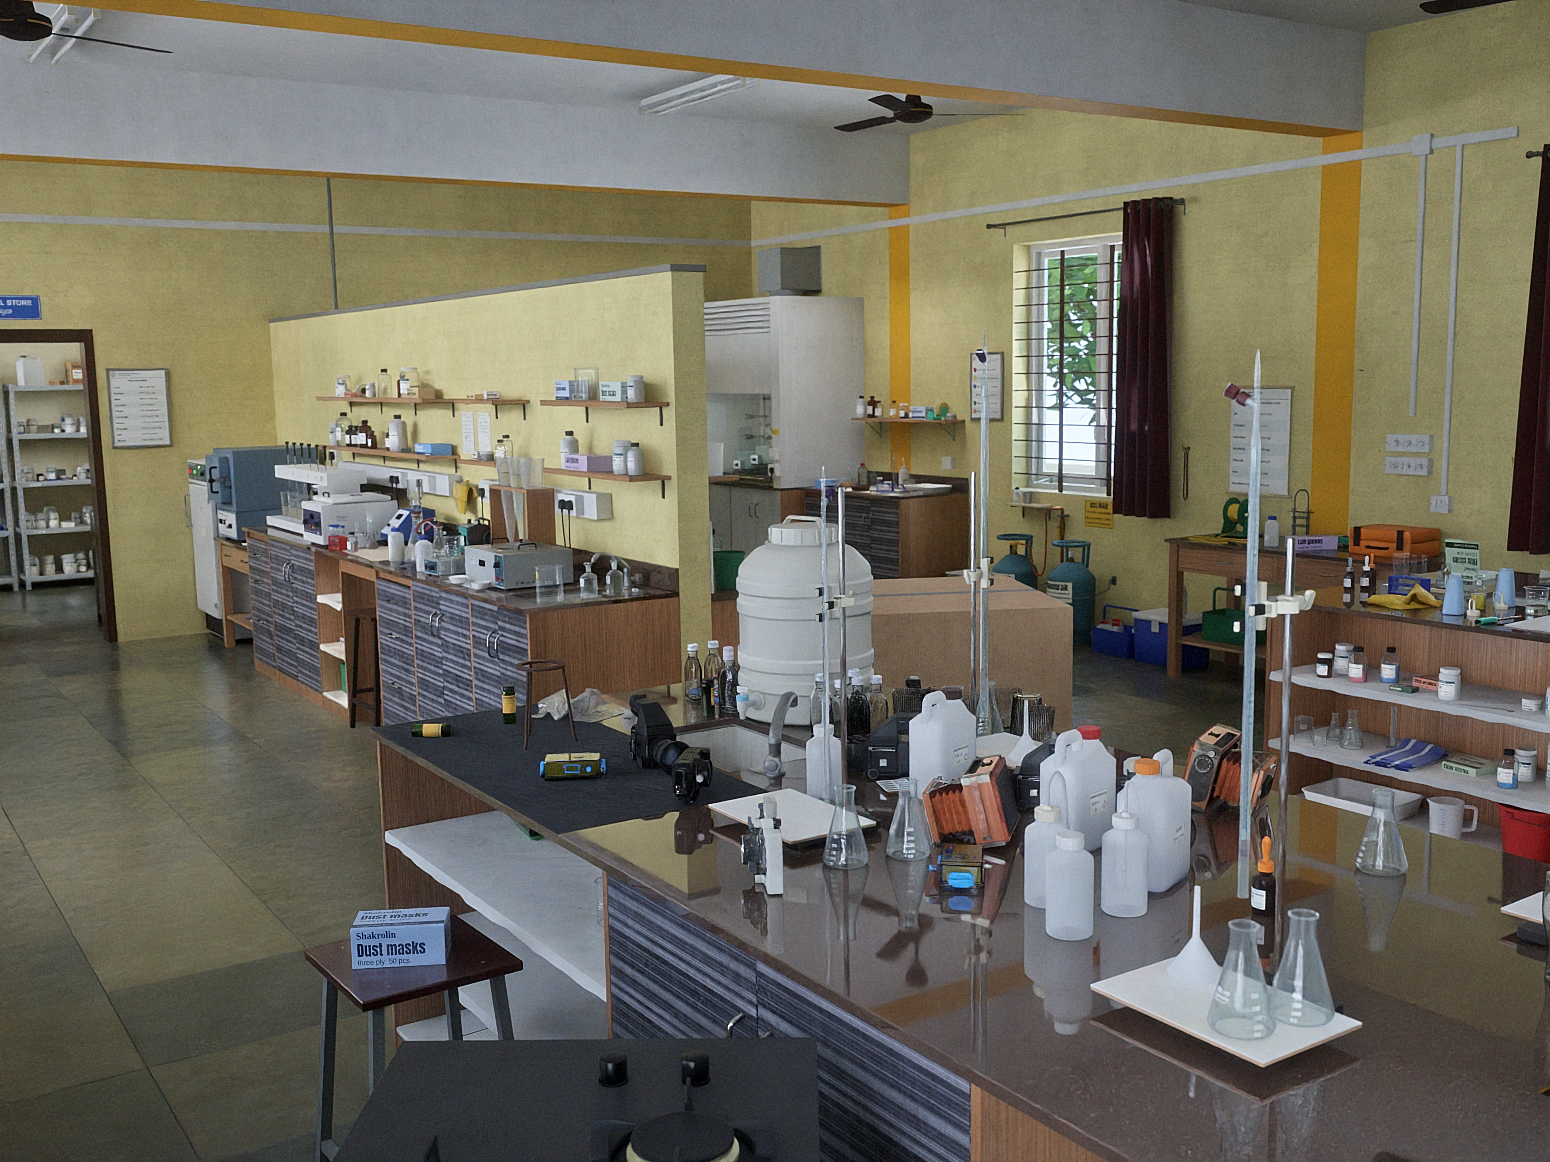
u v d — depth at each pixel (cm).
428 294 1153.2
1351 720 604.1
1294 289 849.2
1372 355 811.9
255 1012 434.8
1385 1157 172.6
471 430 793.9
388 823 394.7
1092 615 981.4
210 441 1077.6
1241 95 750.0
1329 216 825.7
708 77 884.2
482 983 361.9
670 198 1257.6
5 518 1345.7
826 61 614.3
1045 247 1030.5
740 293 1304.9
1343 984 220.5
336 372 973.7
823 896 261.3
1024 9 668.0
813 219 1226.5
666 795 324.8
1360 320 816.0
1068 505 1014.3
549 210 1199.7
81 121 813.5
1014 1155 201.9
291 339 1049.7
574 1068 209.1
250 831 608.8
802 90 931.0
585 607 601.8
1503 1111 182.6
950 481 1111.0
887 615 548.1
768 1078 205.1
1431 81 769.0
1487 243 752.3
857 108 999.2
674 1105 198.1
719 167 1031.3
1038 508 1022.4
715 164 1029.4
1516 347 744.9
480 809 408.7
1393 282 797.5
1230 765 303.8
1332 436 837.3
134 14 706.9
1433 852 278.6
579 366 682.4
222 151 854.5
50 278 1009.7
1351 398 825.0
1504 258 745.7
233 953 479.8
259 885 543.7
